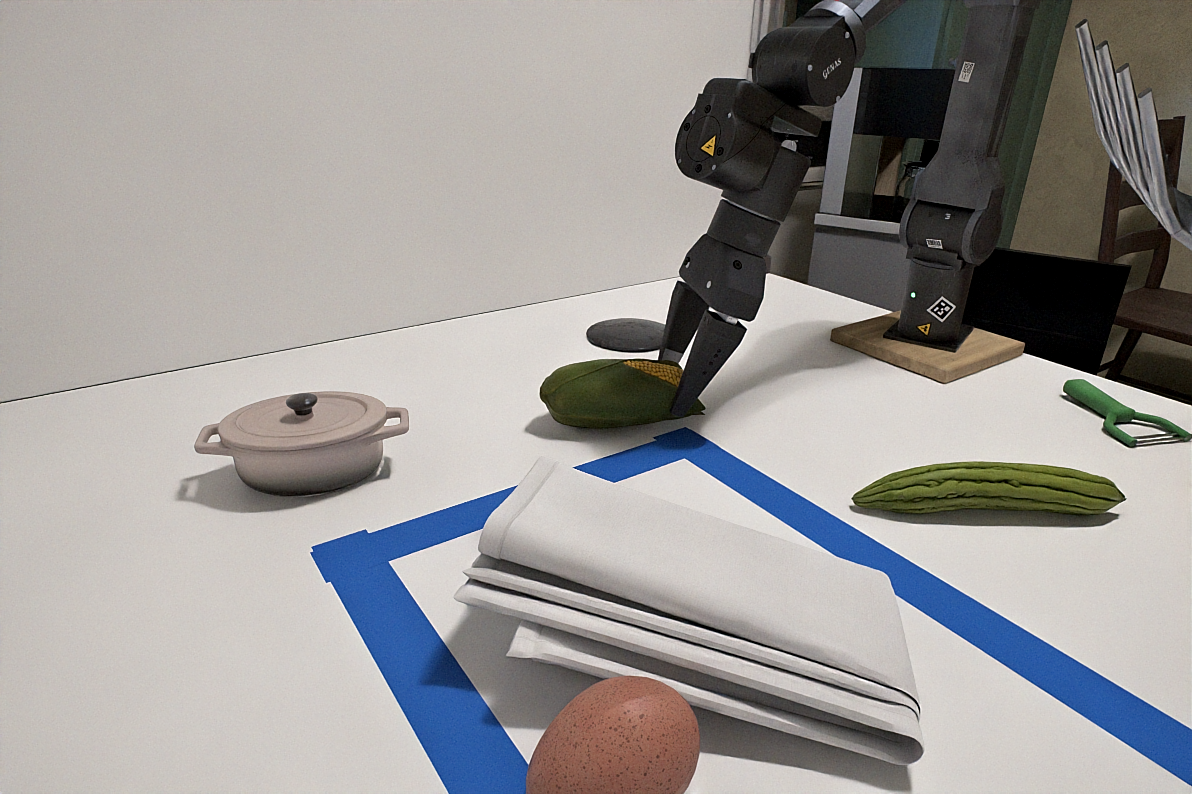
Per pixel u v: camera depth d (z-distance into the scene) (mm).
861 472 603
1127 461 626
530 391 737
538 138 909
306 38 731
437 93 821
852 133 1638
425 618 442
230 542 507
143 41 660
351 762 352
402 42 782
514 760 354
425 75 807
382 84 786
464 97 840
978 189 749
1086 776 351
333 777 345
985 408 716
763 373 787
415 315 902
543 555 391
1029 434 668
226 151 727
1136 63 2250
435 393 730
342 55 754
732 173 548
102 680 396
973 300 1604
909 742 352
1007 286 1558
